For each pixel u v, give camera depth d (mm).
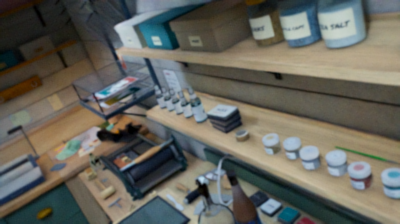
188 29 988
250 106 1291
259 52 815
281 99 1147
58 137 2882
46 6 2755
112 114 1750
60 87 2914
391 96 810
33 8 2713
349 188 781
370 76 554
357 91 882
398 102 803
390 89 803
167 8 1496
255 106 1274
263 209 1400
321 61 644
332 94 964
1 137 2768
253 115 1245
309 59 673
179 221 1538
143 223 1608
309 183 840
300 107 1090
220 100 1454
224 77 1382
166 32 1114
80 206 2475
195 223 1491
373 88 839
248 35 961
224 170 1719
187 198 1600
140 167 1862
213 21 894
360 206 729
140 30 1275
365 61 581
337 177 825
